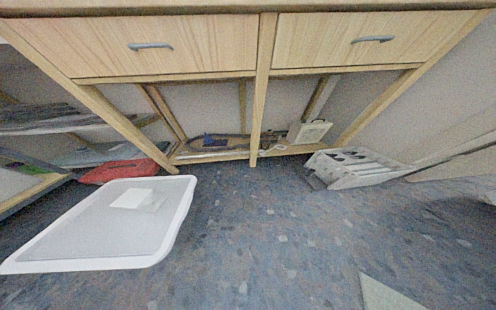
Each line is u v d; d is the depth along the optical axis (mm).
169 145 975
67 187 717
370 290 303
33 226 509
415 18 271
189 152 802
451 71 394
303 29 267
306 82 767
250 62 308
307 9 243
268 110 914
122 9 214
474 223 438
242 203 560
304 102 889
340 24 267
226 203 565
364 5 240
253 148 628
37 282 354
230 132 1066
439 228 429
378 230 433
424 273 333
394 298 289
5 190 489
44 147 776
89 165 758
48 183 573
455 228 427
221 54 288
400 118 527
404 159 527
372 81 605
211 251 401
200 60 294
